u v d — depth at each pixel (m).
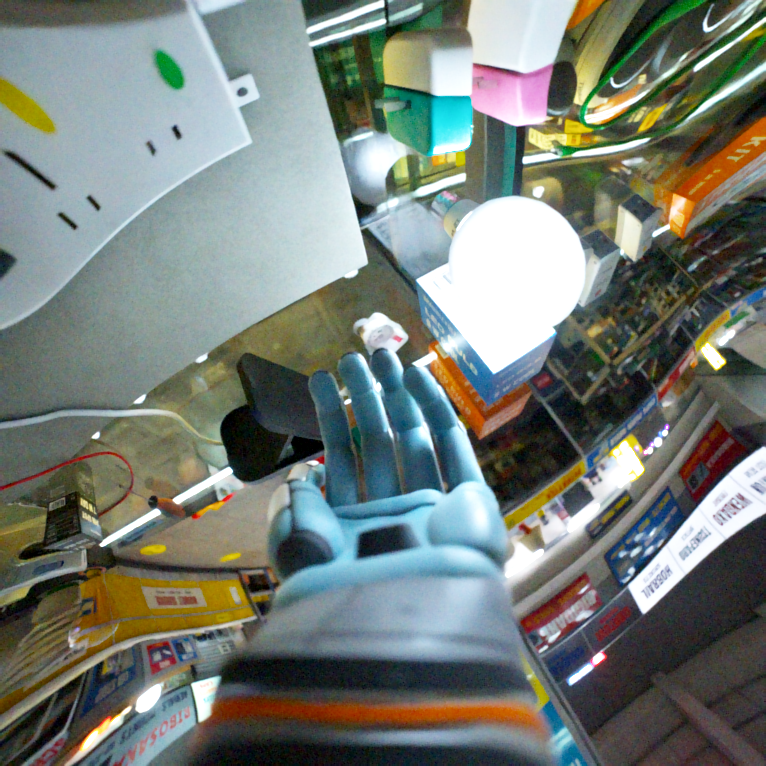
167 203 0.139
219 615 3.868
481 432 0.410
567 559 8.444
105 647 1.917
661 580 7.078
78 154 0.079
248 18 0.089
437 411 0.153
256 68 0.100
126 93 0.075
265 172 0.158
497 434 3.065
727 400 8.411
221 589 4.363
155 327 0.197
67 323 0.145
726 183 0.380
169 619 2.843
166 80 0.076
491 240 0.176
